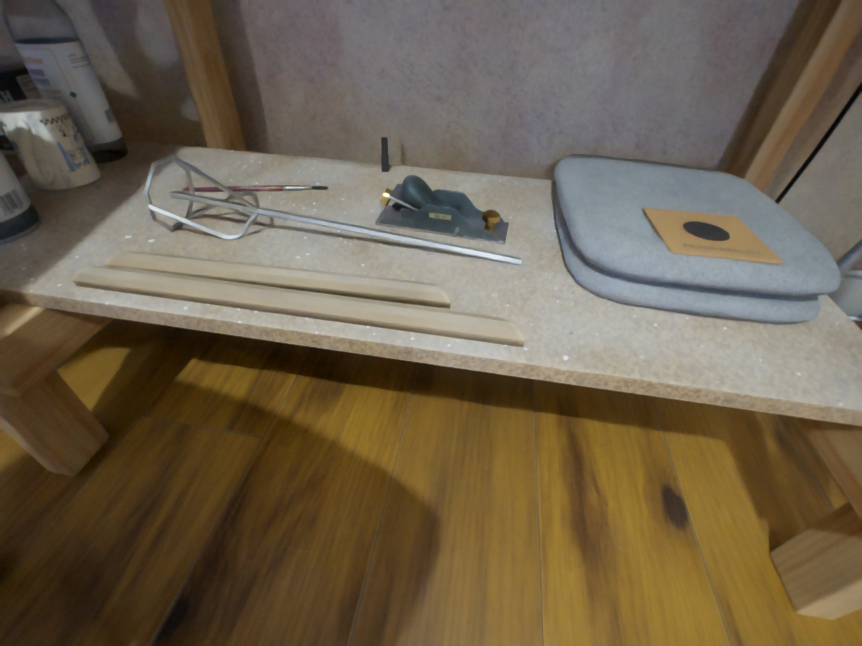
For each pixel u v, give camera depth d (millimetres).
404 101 709
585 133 694
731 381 335
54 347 421
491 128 714
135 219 507
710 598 432
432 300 390
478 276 437
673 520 494
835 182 680
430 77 678
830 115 622
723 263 369
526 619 413
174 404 597
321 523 478
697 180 523
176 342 694
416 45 652
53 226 487
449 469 536
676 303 388
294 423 581
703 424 604
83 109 593
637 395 642
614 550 466
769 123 567
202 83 646
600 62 627
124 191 567
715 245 385
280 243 475
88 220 501
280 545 457
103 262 433
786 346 371
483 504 502
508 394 635
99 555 443
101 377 630
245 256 451
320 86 715
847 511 383
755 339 376
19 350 388
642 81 634
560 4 590
